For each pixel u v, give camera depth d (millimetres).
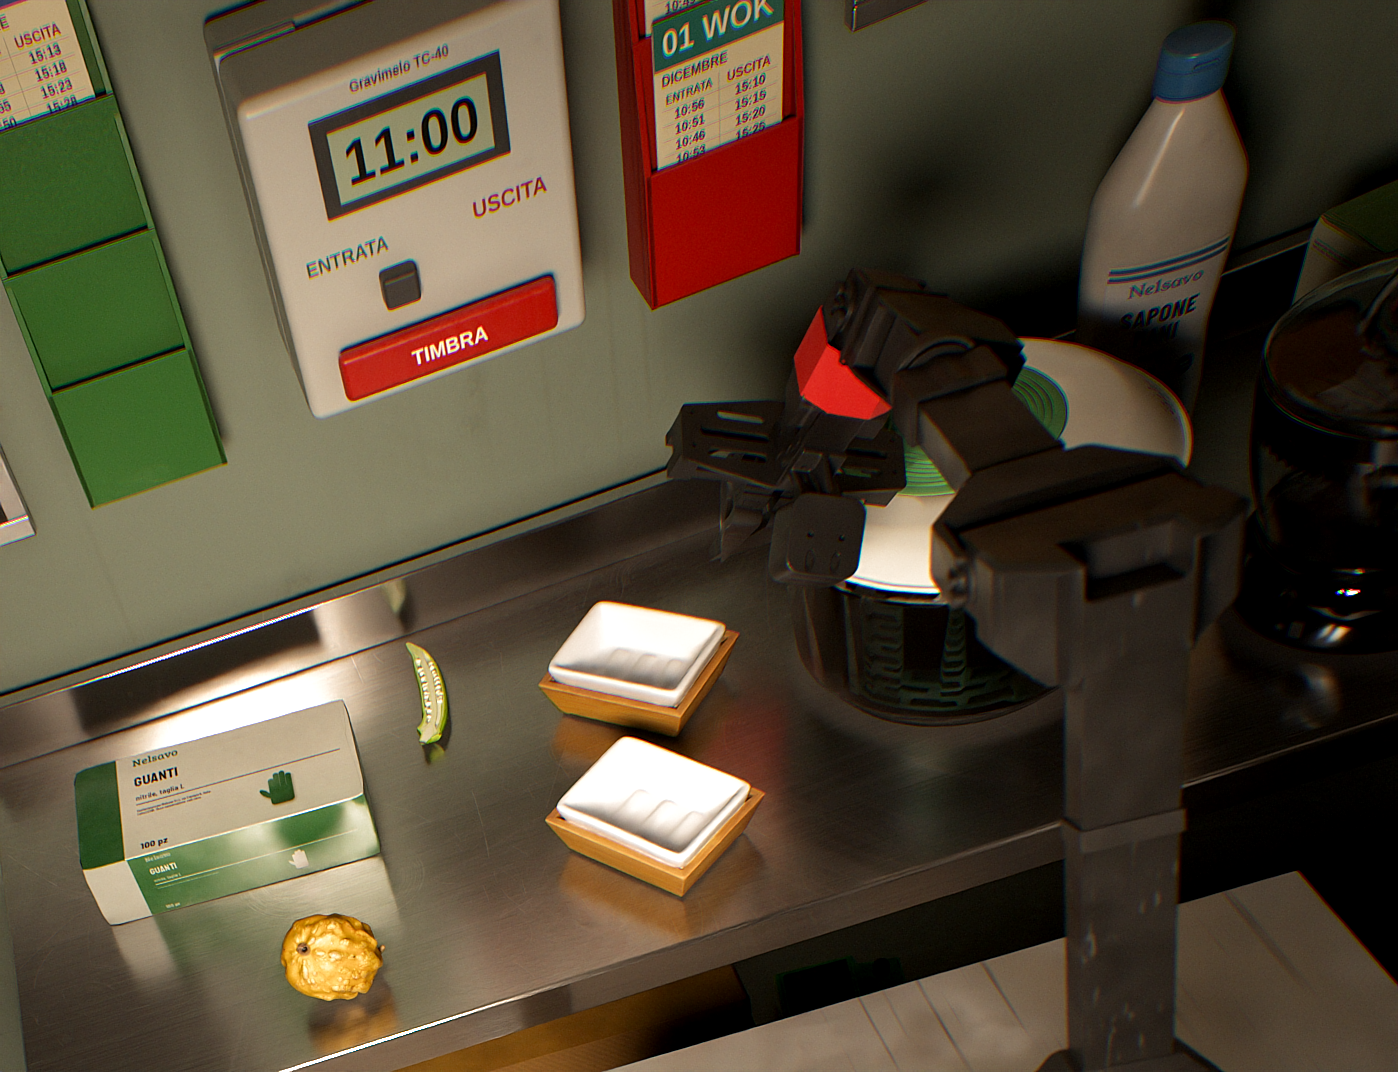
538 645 1410
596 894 1226
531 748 1336
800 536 1025
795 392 1026
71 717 1448
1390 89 1342
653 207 1207
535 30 1037
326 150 1056
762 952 1203
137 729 1467
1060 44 1256
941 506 1129
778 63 1166
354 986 1186
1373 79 1333
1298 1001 1057
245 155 1058
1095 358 1172
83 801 1323
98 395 1219
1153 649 726
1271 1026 1051
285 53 1059
